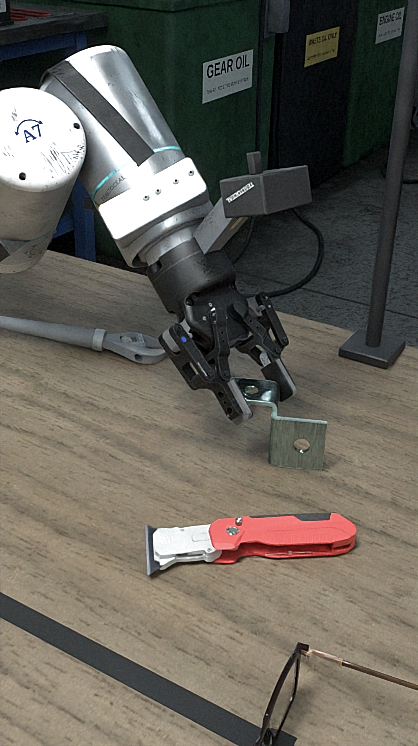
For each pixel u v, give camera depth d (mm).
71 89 785
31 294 1136
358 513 759
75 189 2881
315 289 2972
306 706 581
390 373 977
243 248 3193
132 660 611
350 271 3117
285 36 3296
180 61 2735
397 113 878
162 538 702
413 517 756
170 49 2687
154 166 788
